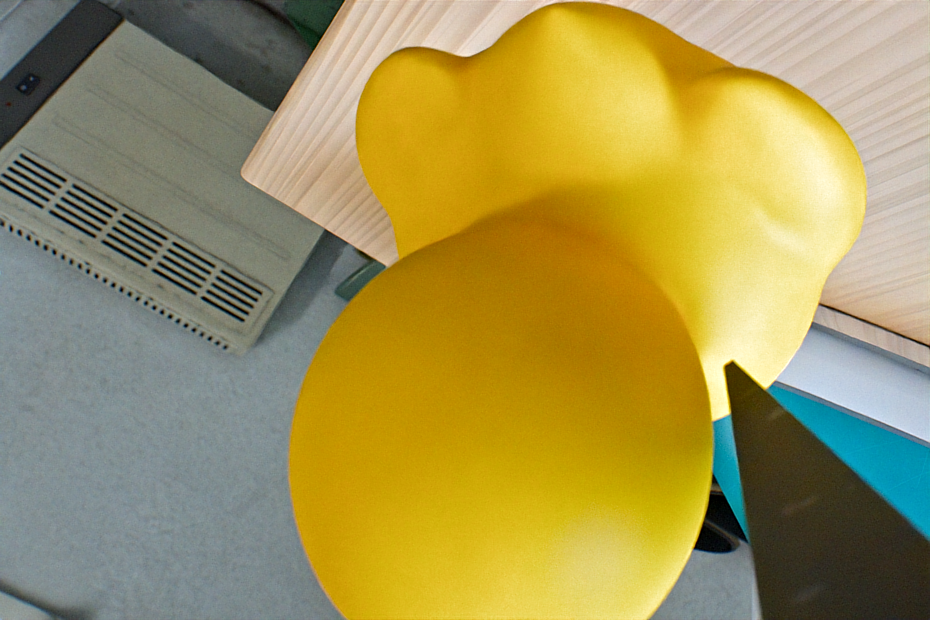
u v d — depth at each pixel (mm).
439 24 233
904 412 257
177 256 1567
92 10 1648
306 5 1864
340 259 1813
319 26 1911
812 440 94
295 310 1734
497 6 219
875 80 194
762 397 108
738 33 198
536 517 91
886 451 252
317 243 1697
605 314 103
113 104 1608
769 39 196
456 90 134
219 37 1859
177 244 1574
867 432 254
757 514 90
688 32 203
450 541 91
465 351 96
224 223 1626
